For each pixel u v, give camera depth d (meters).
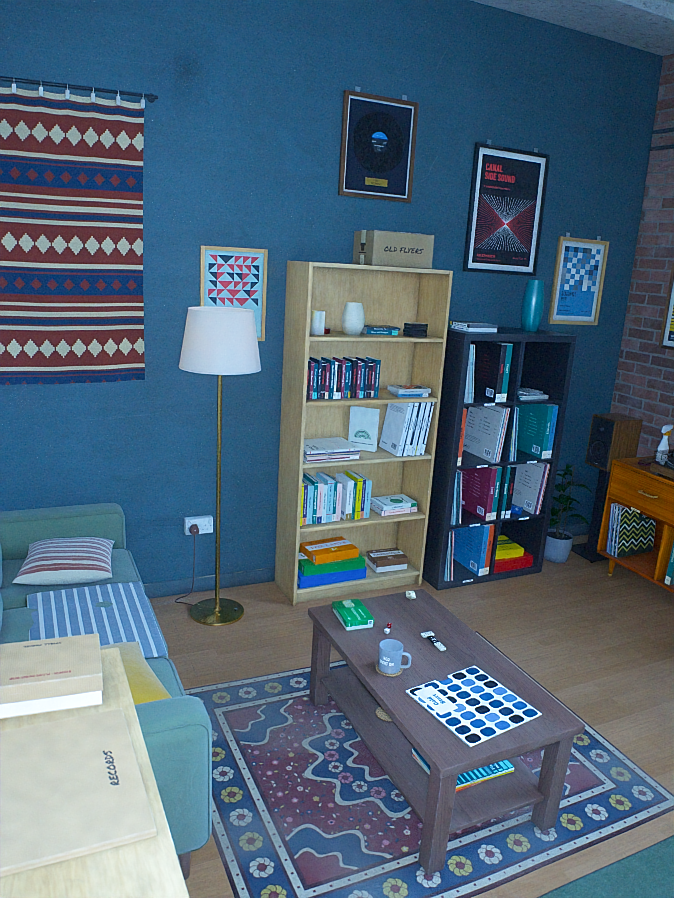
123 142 2.961
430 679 2.337
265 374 3.576
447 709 2.173
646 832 2.250
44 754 1.201
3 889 0.944
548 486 4.094
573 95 3.893
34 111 2.790
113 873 0.989
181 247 3.226
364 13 3.274
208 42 3.024
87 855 1.016
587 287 4.301
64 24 2.771
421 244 3.421
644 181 4.283
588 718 2.851
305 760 2.513
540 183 3.947
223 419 3.547
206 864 2.043
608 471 4.291
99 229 3.014
